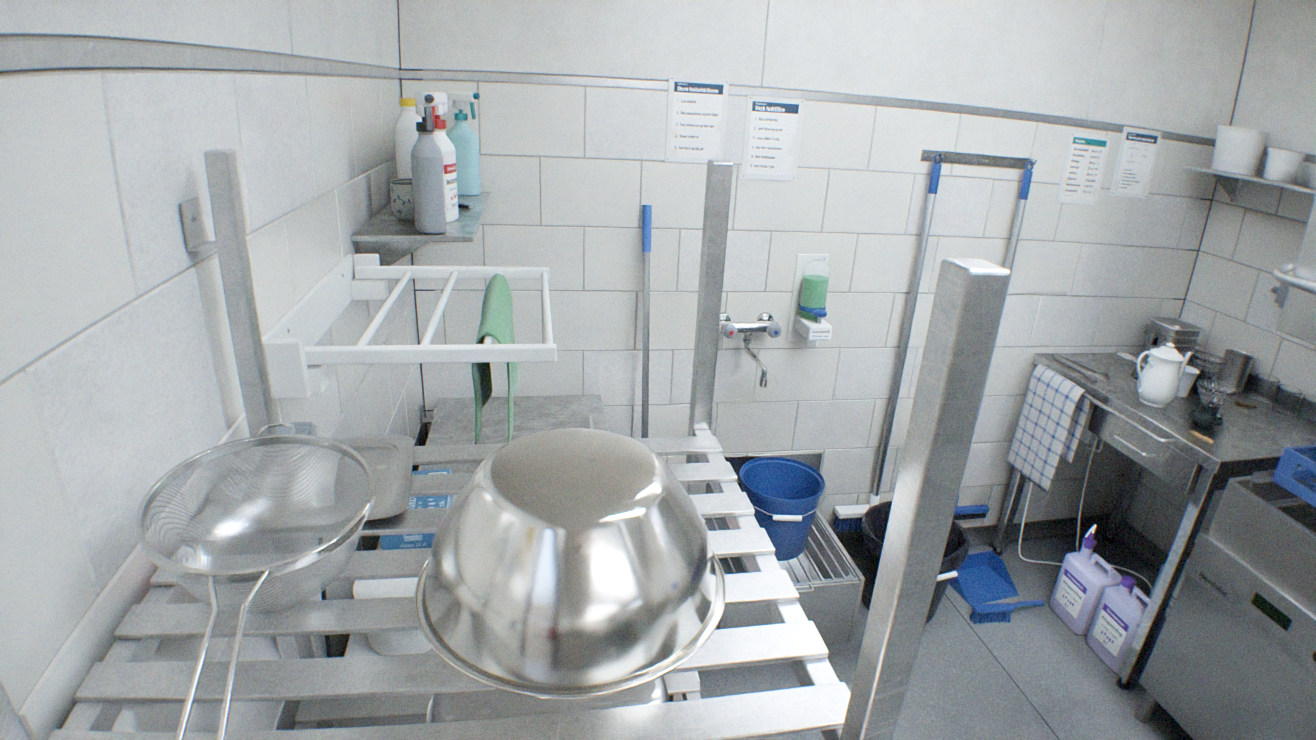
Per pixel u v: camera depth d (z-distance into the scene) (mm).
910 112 2166
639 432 2423
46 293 461
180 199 671
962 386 337
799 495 2452
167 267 647
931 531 369
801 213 2228
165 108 631
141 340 600
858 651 2328
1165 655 1943
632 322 2263
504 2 1841
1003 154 2278
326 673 475
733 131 2090
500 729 445
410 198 1499
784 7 1978
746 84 2044
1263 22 2199
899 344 2483
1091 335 2630
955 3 2058
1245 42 2277
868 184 2232
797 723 464
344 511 610
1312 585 1500
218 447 578
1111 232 2471
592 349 2273
